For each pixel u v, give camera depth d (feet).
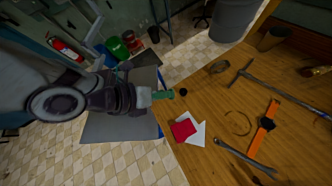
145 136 1.599
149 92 0.603
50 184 3.932
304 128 0.918
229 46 5.040
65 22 4.232
